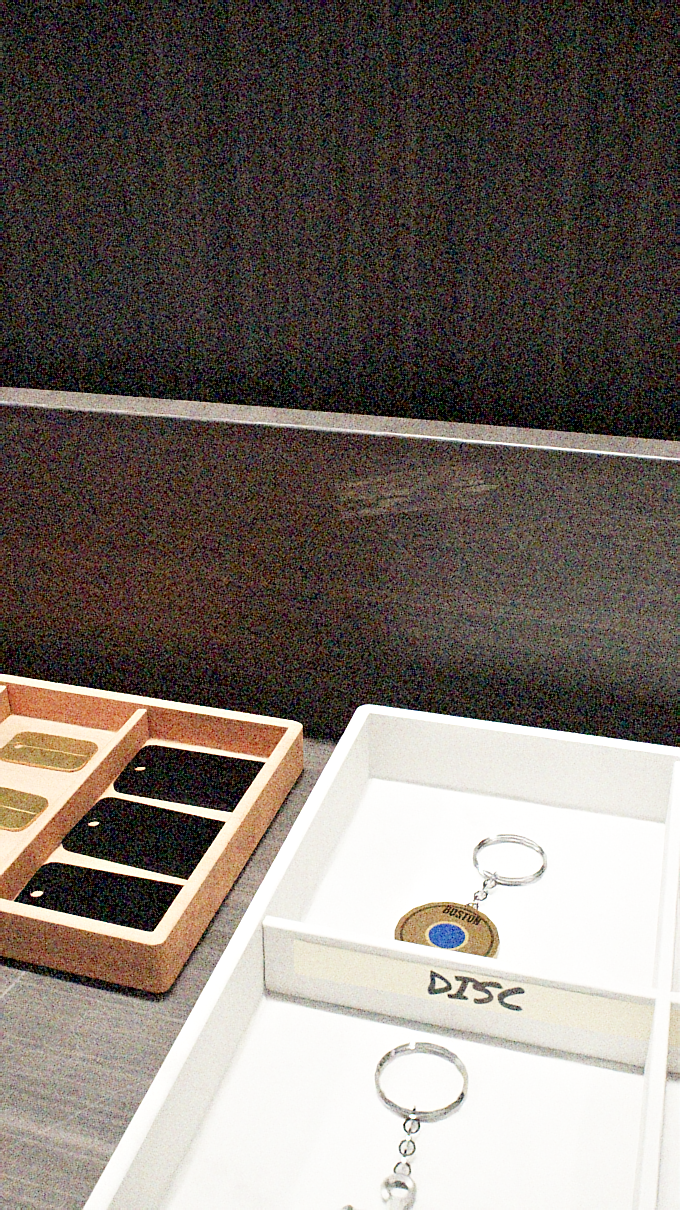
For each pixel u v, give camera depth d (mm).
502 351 454
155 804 448
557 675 455
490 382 460
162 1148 288
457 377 463
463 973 333
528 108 414
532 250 434
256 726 471
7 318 513
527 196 427
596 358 444
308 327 473
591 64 401
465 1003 337
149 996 364
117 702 488
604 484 417
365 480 445
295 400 489
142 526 484
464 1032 343
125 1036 349
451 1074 329
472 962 331
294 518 461
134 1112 324
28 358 518
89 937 362
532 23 401
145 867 412
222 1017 322
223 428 454
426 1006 343
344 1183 297
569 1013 328
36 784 460
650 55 395
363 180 442
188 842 424
